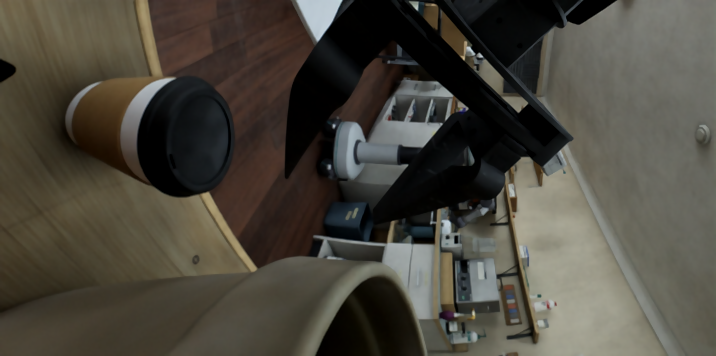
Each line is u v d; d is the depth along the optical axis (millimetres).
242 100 739
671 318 1449
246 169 699
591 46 3207
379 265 104
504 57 124
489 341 1262
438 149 142
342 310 107
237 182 622
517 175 3039
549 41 4831
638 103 2221
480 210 1550
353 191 1687
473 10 122
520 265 1755
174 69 379
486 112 121
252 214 664
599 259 2116
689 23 1723
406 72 3986
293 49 1186
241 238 549
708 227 1367
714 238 1307
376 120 2648
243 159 692
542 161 151
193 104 64
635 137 2218
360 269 83
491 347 1222
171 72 366
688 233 1505
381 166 1929
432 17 1758
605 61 2844
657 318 1552
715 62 1496
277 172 931
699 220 1443
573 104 3657
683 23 1778
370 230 1563
